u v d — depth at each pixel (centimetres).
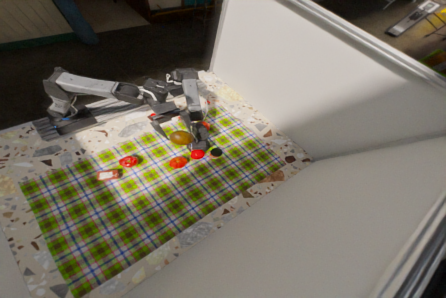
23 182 71.8
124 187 76.5
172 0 239.1
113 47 218.1
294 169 92.9
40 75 182.0
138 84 195.0
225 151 92.1
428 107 48.0
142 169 81.4
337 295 23.2
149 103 53.4
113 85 49.8
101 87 49.3
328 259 29.4
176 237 70.2
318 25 55.4
